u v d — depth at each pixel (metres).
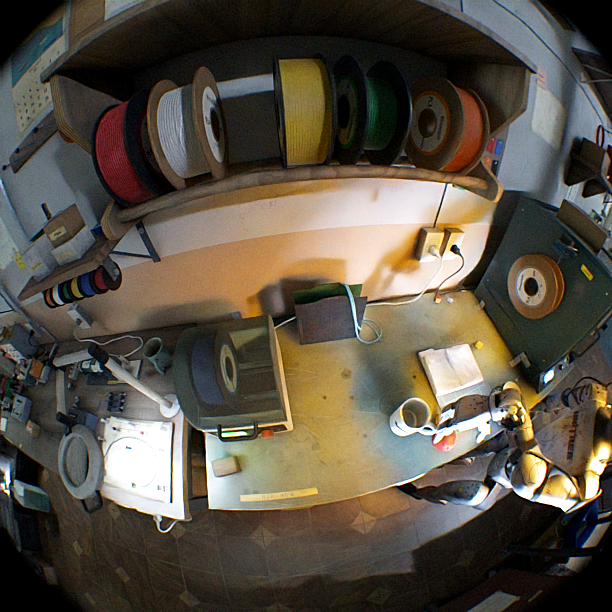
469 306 0.773
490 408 0.307
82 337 0.706
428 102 0.249
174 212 0.459
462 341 0.663
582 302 0.284
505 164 0.438
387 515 0.813
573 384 1.003
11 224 0.241
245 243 0.569
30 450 0.265
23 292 0.252
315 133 0.229
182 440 0.469
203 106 0.194
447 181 0.310
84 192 0.331
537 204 0.409
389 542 0.685
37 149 0.169
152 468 0.390
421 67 0.262
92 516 0.554
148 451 0.421
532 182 0.476
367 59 0.261
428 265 0.739
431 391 0.564
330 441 0.500
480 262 0.771
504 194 0.525
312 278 0.702
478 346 0.635
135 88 0.215
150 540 0.599
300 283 0.710
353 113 0.237
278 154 0.414
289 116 0.205
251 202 0.488
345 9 0.115
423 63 0.253
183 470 0.416
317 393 0.594
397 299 0.819
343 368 0.643
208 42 0.180
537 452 0.191
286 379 0.628
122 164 0.190
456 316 0.744
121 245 0.476
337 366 0.649
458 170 0.310
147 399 0.541
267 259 0.620
